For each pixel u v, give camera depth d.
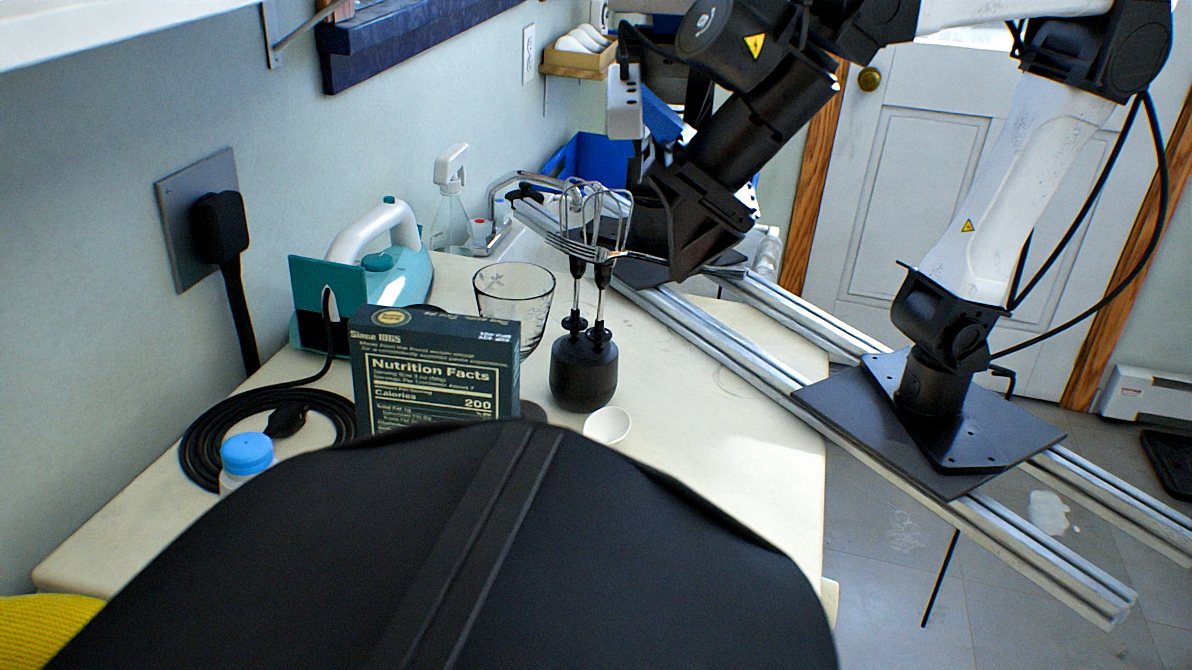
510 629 0.305
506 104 1.748
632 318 1.106
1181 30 2.192
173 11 0.439
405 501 0.367
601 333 0.881
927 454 0.823
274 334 1.062
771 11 0.590
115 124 0.756
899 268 2.684
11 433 0.707
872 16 0.594
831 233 2.683
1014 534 0.749
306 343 0.972
